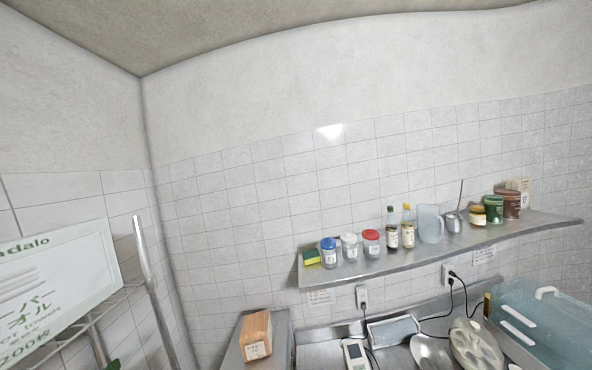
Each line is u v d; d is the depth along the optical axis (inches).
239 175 30.13
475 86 27.33
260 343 22.77
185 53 26.70
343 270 23.39
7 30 13.89
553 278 30.78
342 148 29.23
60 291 9.56
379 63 27.60
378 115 28.51
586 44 25.92
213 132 29.46
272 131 29.23
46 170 14.88
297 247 30.73
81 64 18.56
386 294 31.81
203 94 28.82
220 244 31.53
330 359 28.57
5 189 12.73
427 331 28.39
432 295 31.69
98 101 20.70
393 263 22.18
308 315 32.60
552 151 28.00
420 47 27.05
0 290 7.78
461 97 27.66
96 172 20.00
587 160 28.02
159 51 24.37
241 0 20.47
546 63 26.35
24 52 14.39
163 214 31.25
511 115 27.58
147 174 29.23
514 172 28.69
